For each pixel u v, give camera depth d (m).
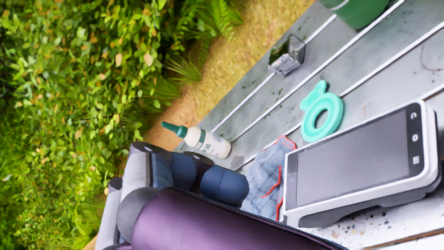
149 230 0.061
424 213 0.345
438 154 0.316
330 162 0.384
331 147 0.388
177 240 0.059
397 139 0.330
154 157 0.087
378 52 0.437
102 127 3.096
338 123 0.468
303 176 0.410
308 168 0.407
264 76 0.665
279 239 0.057
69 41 2.966
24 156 6.446
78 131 2.854
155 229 0.061
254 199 0.569
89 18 2.558
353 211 0.394
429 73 0.372
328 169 0.384
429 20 0.385
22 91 4.659
